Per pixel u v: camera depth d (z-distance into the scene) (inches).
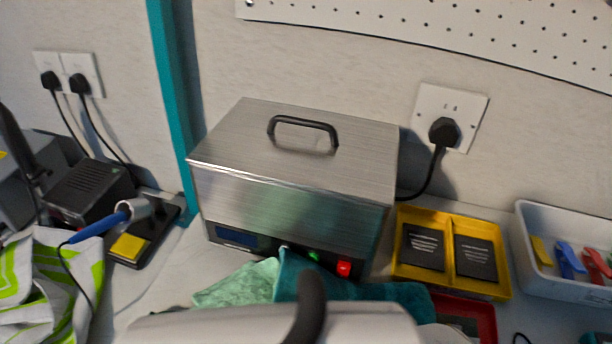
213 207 13.10
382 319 2.39
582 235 16.14
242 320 2.36
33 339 13.90
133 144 23.28
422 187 17.67
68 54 18.86
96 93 20.47
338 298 11.98
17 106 24.52
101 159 25.64
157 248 21.45
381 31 13.57
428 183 17.40
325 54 15.48
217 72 17.62
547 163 15.67
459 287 13.60
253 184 11.63
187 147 19.76
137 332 2.27
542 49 11.92
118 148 24.07
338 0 13.18
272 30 15.34
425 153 17.50
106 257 20.44
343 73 15.88
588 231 15.88
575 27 10.91
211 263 14.62
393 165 12.28
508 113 14.72
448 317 12.92
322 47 15.29
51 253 18.80
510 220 17.72
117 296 18.39
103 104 21.46
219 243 14.63
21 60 20.77
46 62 19.80
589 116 13.40
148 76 18.93
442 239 16.10
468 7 11.89
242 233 13.62
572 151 14.78
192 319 2.41
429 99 15.16
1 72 22.25
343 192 11.00
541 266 14.73
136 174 25.51
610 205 15.91
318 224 12.08
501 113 14.83
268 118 14.30
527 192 17.14
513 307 13.46
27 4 17.33
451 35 12.82
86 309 16.28
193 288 13.57
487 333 12.45
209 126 20.26
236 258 14.94
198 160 11.84
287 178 11.37
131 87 19.82
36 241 18.15
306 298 2.30
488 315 13.04
